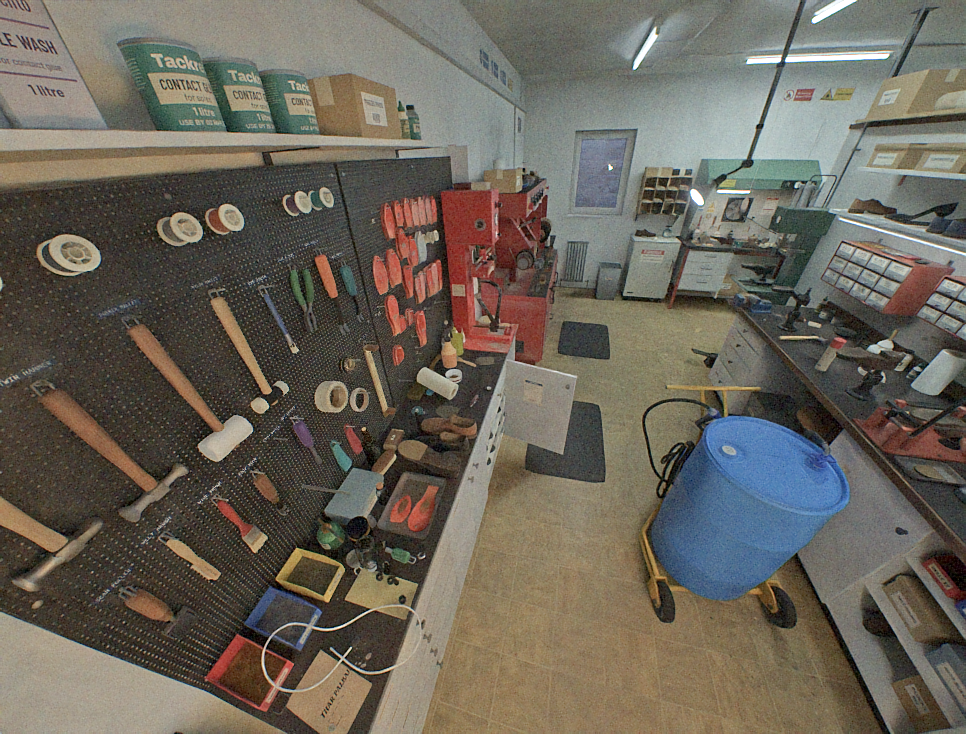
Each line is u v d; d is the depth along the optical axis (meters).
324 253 1.006
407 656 0.921
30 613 0.462
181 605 0.691
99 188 0.489
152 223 0.566
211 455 0.667
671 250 4.235
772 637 1.452
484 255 1.938
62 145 0.332
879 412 1.296
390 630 0.875
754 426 1.381
